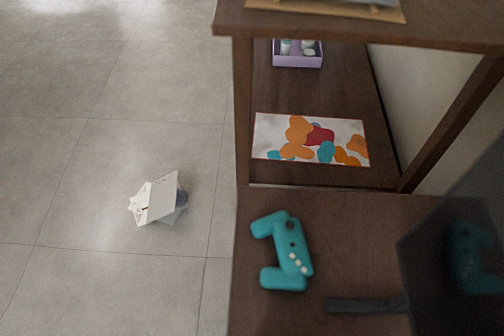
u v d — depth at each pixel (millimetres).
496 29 534
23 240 1051
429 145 803
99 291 967
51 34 1777
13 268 994
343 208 637
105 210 1130
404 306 484
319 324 512
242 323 511
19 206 1127
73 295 955
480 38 517
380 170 1015
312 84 1251
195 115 1414
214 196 1173
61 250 1038
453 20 548
